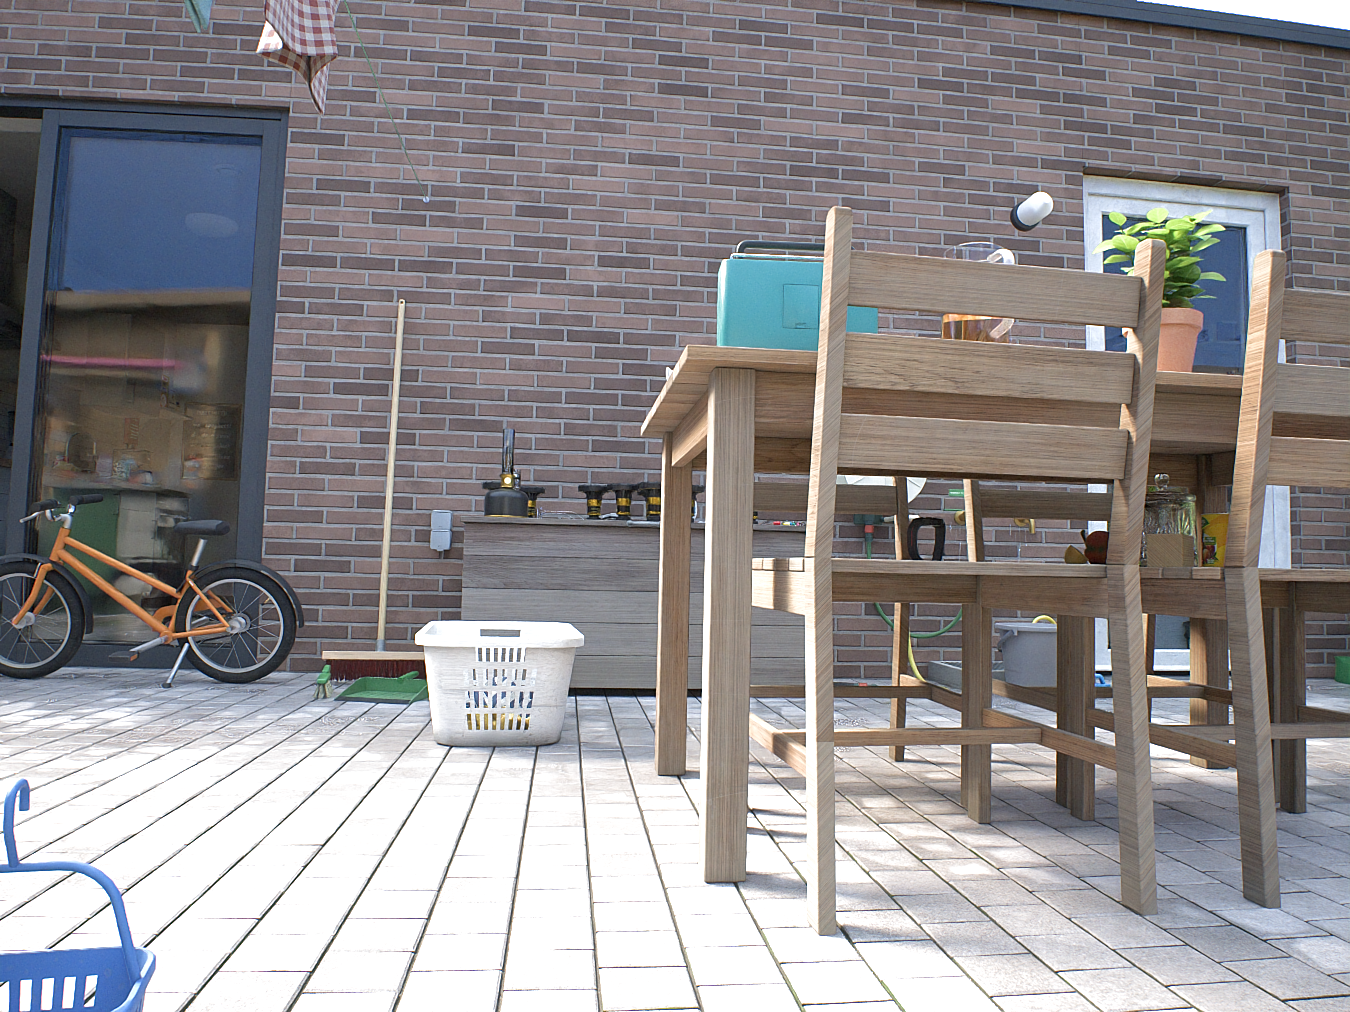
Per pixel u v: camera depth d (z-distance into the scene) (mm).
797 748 1221
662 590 1956
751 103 3836
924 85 3932
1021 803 1751
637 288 3727
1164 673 4009
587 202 3727
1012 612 3817
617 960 1015
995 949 1062
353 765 1945
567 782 1852
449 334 3628
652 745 2261
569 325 3685
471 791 1757
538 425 3645
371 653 3211
